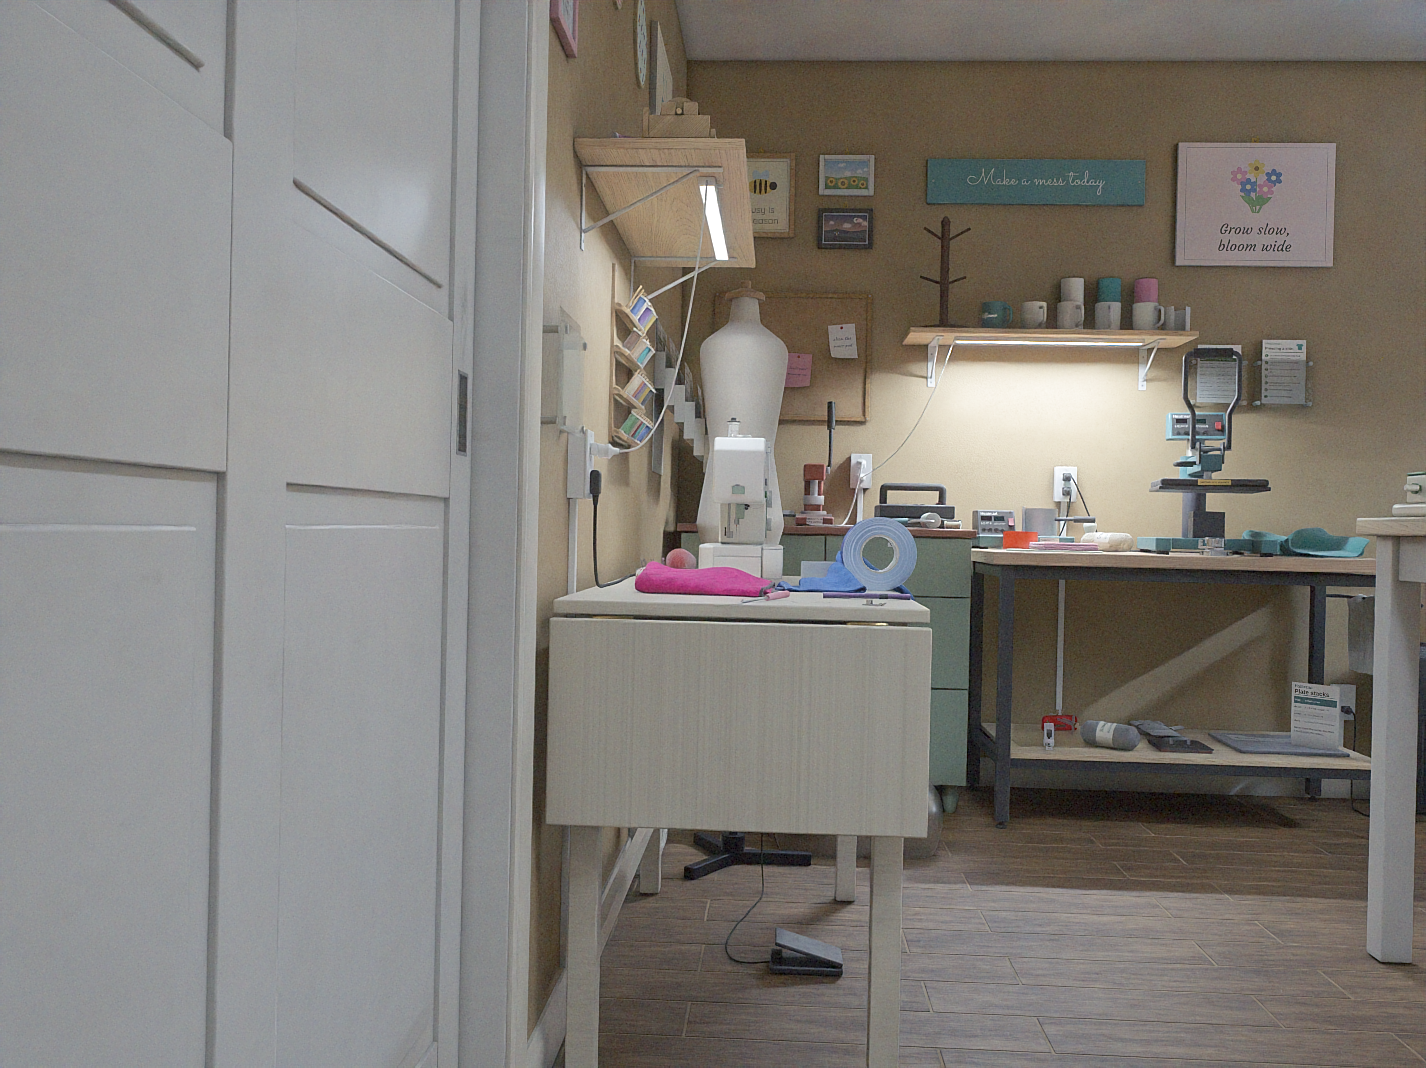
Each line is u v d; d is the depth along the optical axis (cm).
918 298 415.1
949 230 400.3
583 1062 183.2
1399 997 230.0
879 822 175.2
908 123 415.1
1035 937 259.5
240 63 82.4
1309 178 405.9
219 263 80.1
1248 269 409.0
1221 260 407.7
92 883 67.0
